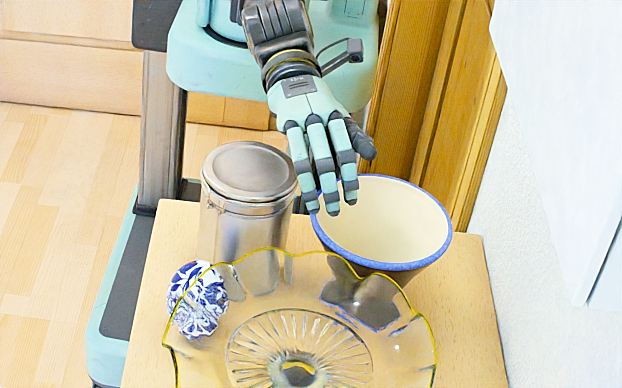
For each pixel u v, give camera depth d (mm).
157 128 1901
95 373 1764
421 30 2147
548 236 922
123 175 2554
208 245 1003
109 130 2712
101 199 2460
